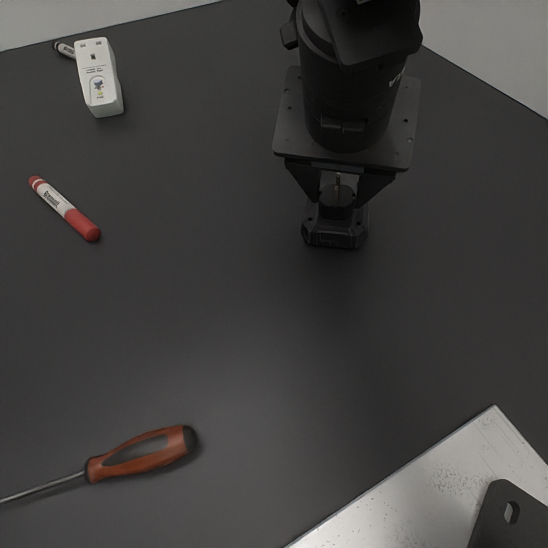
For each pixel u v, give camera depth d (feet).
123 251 1.295
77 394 1.006
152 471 0.892
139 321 1.132
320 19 0.576
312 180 1.063
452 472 0.845
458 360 1.033
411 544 0.771
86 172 1.551
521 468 0.846
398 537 0.778
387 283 1.188
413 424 0.938
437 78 1.916
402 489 0.828
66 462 0.909
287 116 0.903
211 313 1.142
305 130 0.892
